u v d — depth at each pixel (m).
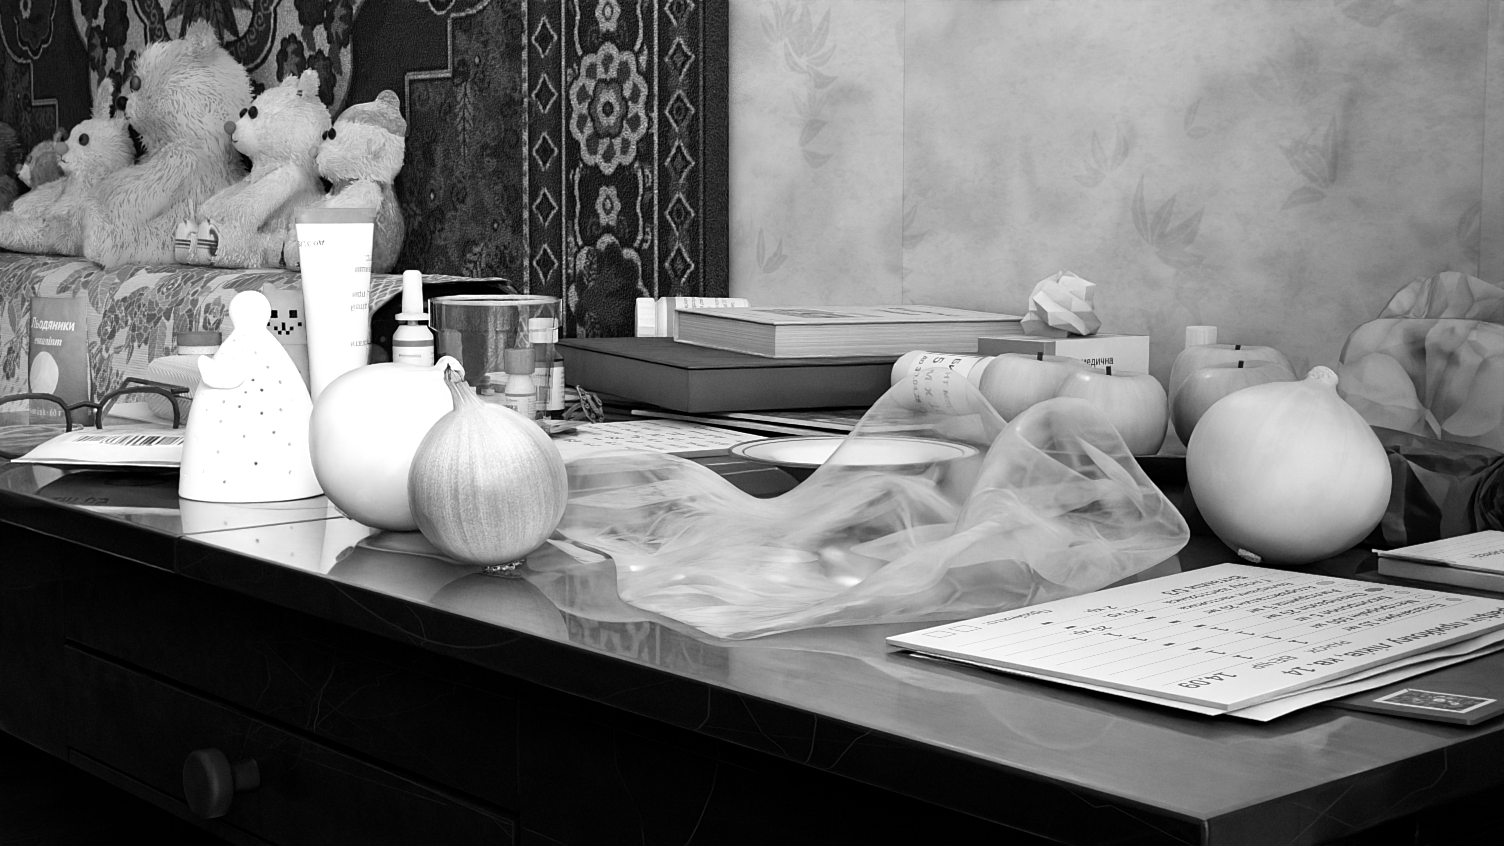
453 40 2.261
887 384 1.521
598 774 0.849
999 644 0.764
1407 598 0.835
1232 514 0.931
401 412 1.001
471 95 2.244
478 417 0.920
